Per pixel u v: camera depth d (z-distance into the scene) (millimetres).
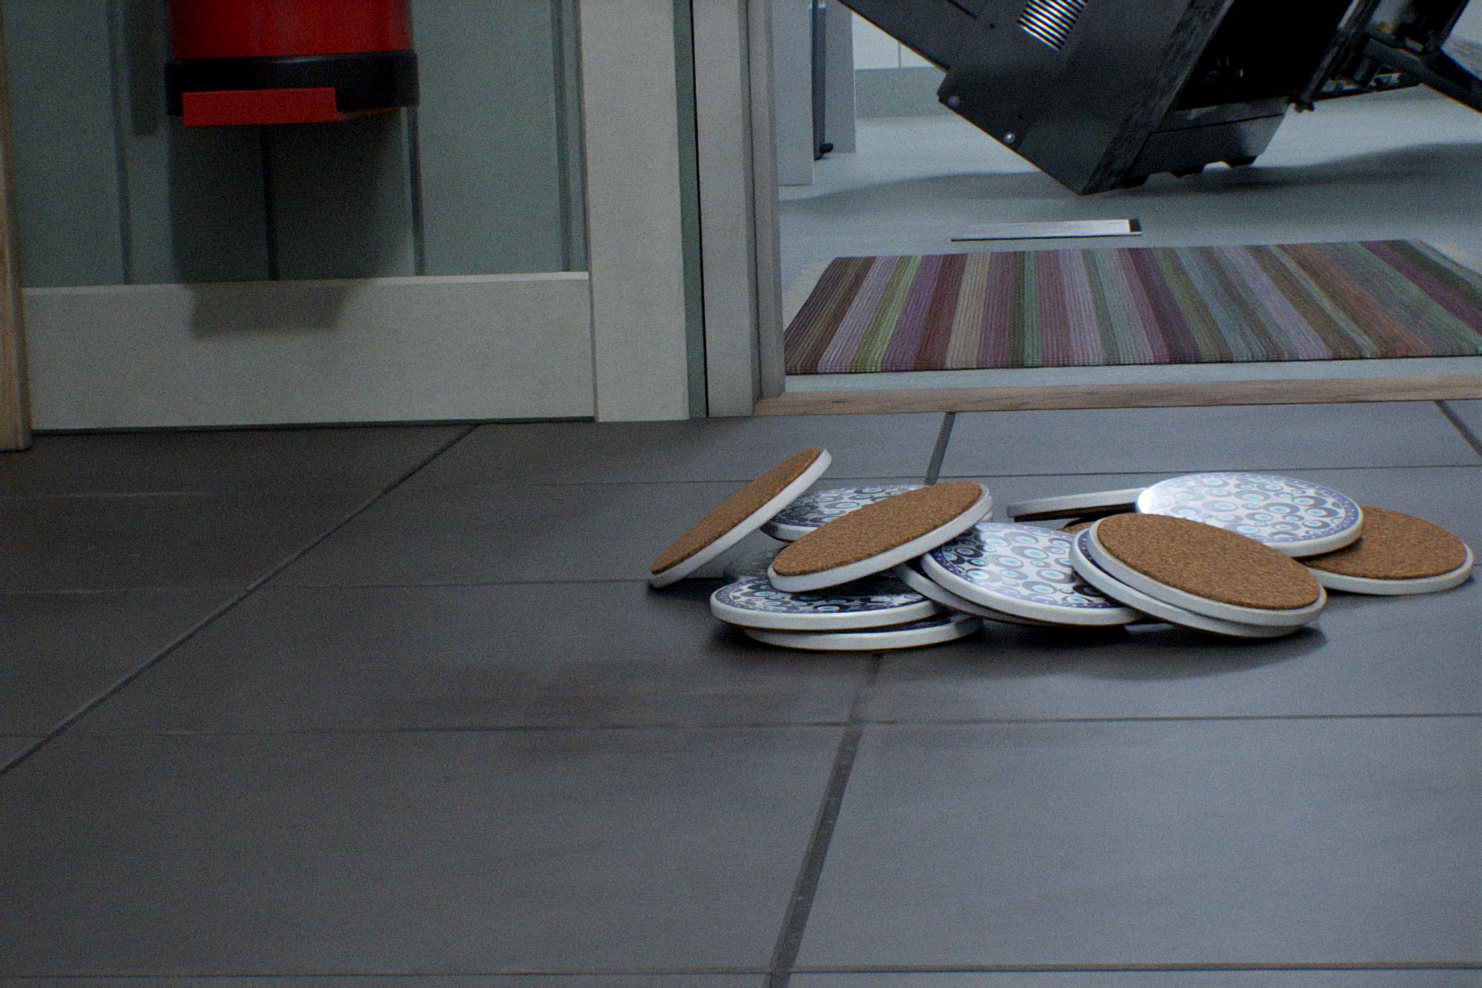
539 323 2061
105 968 916
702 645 1342
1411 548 1427
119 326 2090
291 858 1028
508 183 2056
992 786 1086
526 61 2043
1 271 2010
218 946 934
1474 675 1229
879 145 5656
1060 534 1379
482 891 982
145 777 1145
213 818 1083
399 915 959
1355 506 1441
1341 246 3120
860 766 1121
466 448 1967
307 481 1854
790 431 1989
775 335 2113
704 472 1830
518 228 2060
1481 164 4444
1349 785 1069
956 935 917
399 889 987
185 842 1053
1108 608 1299
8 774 1158
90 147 2080
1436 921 913
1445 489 1673
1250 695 1209
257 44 1886
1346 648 1287
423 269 2071
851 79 5412
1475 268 2884
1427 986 854
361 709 1243
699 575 1504
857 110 6908
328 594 1493
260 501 1786
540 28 2039
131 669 1337
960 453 1870
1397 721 1158
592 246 2050
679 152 2046
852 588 1360
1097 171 4070
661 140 2036
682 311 2053
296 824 1071
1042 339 2397
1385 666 1251
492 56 2045
